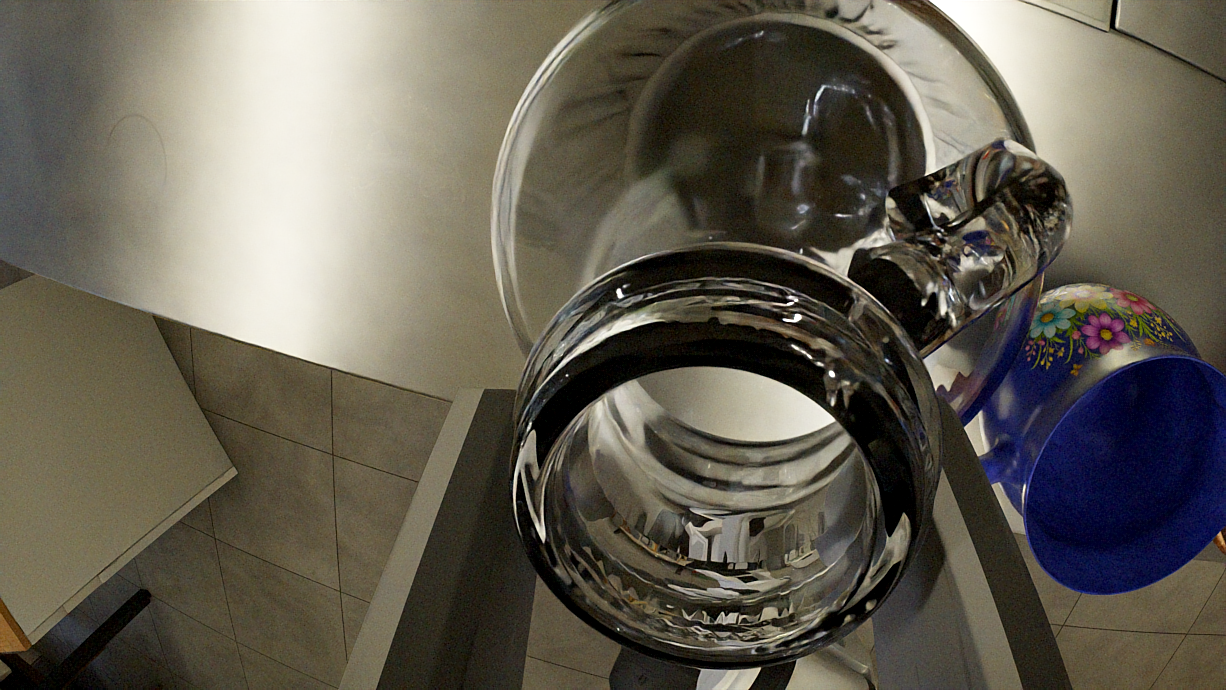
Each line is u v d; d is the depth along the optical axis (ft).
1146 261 0.963
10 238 1.482
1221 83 0.837
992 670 0.167
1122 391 0.995
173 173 1.286
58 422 4.007
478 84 1.108
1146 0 0.834
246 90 1.195
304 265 1.280
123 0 1.191
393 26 1.104
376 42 1.119
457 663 0.182
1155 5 0.832
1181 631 4.131
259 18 1.146
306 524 5.419
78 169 1.347
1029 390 0.788
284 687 6.314
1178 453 0.832
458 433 0.264
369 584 5.472
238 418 5.234
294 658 6.084
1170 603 4.087
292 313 1.319
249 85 1.191
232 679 6.545
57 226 1.416
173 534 5.943
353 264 1.256
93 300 4.614
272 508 5.458
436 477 0.243
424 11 1.087
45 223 1.425
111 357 4.634
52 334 4.167
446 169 1.164
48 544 3.576
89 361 4.429
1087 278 0.997
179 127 1.251
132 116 1.269
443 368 1.282
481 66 1.098
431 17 1.088
